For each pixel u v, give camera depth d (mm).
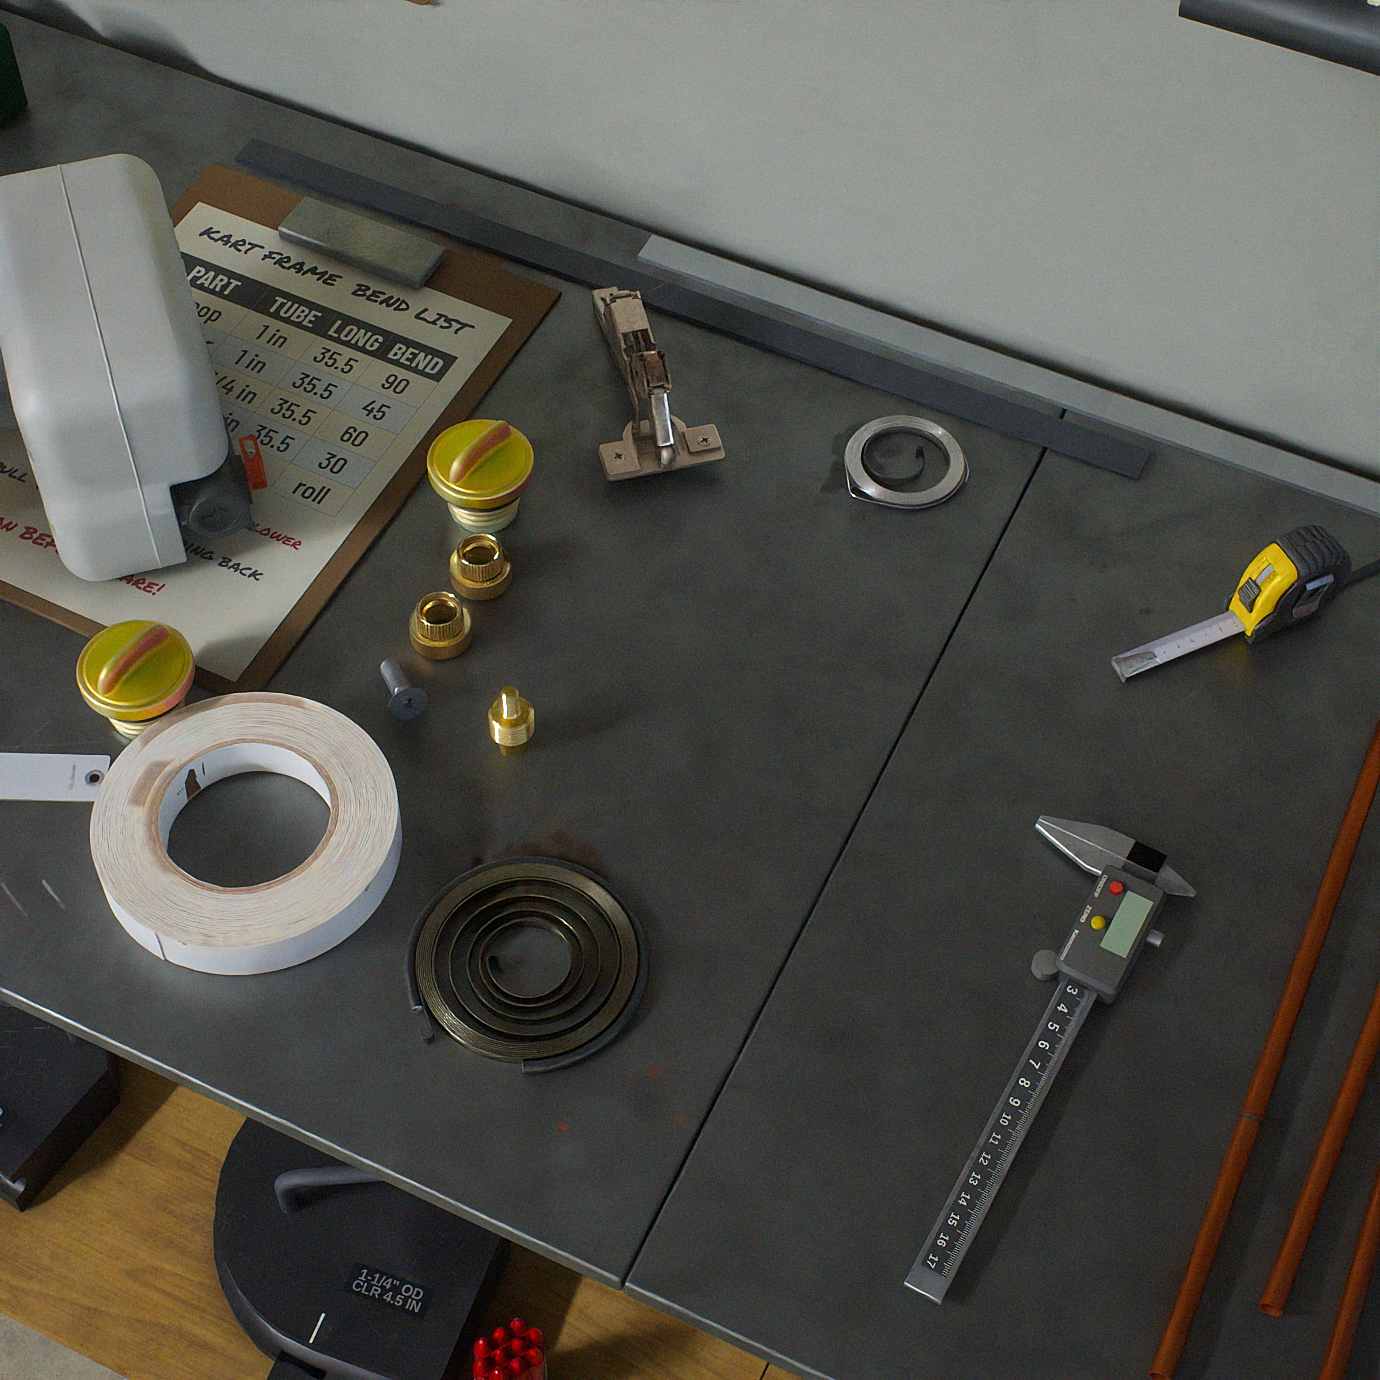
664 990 960
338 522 1107
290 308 1195
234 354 1174
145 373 994
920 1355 867
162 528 1052
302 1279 1523
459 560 1072
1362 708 1056
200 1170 1631
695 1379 1547
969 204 1151
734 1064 947
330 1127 919
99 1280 1580
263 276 1209
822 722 1045
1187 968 971
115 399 992
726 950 972
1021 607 1088
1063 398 1167
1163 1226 901
